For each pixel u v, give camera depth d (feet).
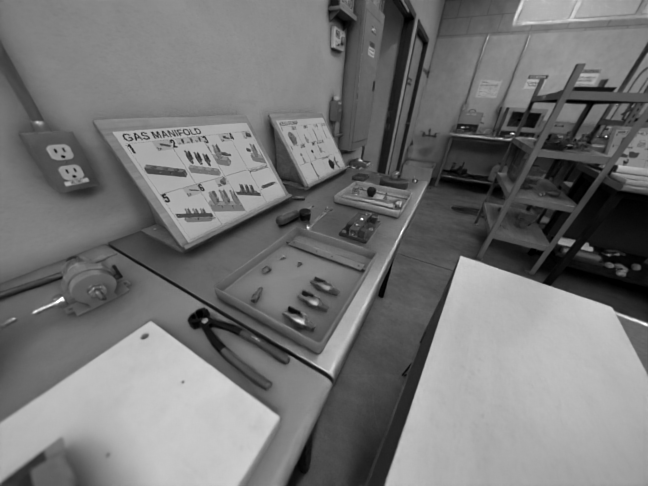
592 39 9.528
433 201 11.360
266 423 0.875
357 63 4.453
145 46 1.812
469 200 11.714
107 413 0.878
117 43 1.668
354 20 4.036
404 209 2.890
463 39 11.391
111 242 1.982
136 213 2.109
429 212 10.158
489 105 12.060
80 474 0.734
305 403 0.993
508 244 8.033
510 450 1.105
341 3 3.533
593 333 1.719
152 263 1.762
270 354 1.177
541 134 5.157
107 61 1.651
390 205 2.683
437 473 1.025
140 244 1.975
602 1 9.207
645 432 1.187
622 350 1.603
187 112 2.240
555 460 1.078
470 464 1.055
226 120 2.475
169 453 0.788
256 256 1.742
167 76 2.004
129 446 0.799
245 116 2.701
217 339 1.187
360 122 5.341
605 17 9.330
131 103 1.842
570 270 6.857
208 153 2.217
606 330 1.748
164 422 0.862
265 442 0.836
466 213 10.244
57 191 1.624
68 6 1.425
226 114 2.618
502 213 6.241
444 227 8.954
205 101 2.363
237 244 2.041
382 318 5.022
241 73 2.630
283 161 3.453
